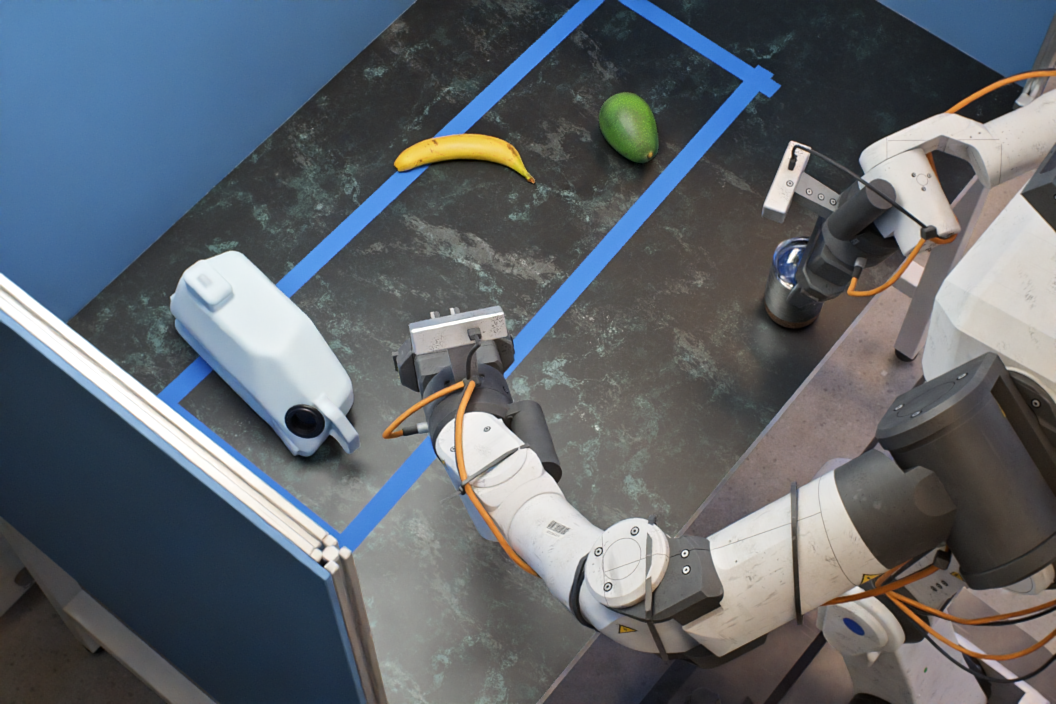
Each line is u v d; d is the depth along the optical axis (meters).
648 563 1.389
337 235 2.179
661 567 1.387
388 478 2.019
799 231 2.188
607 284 2.148
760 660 2.449
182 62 1.993
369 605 1.944
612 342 2.109
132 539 1.475
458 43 2.328
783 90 2.294
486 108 2.276
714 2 2.365
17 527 1.961
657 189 2.217
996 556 1.309
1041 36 2.209
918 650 2.169
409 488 2.013
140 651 2.420
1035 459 1.359
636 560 1.400
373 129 2.258
